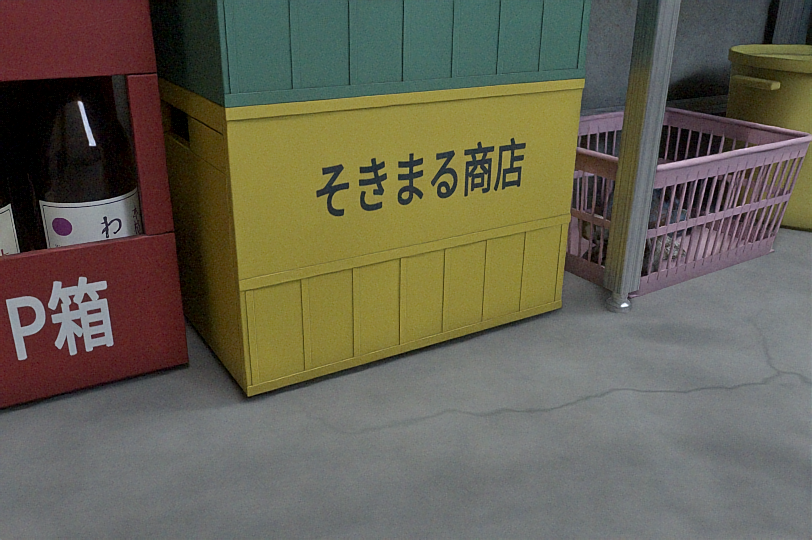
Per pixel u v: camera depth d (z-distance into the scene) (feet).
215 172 2.415
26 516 2.064
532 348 3.020
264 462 2.304
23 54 2.190
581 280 3.687
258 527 2.038
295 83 2.301
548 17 2.740
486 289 3.028
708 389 2.745
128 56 2.339
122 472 2.248
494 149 2.812
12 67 2.187
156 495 2.154
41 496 2.142
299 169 2.410
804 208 4.373
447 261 2.868
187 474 2.244
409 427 2.490
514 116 2.810
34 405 2.579
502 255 3.018
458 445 2.401
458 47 2.572
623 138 3.098
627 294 3.347
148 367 2.726
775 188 4.051
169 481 2.213
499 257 3.012
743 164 3.556
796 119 4.216
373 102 2.466
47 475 2.230
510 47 2.694
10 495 2.144
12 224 2.478
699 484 2.237
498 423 2.520
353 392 2.689
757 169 4.470
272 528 2.035
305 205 2.465
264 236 2.423
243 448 2.369
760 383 2.791
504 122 2.794
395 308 2.814
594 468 2.301
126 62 2.342
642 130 3.006
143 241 2.560
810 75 4.094
